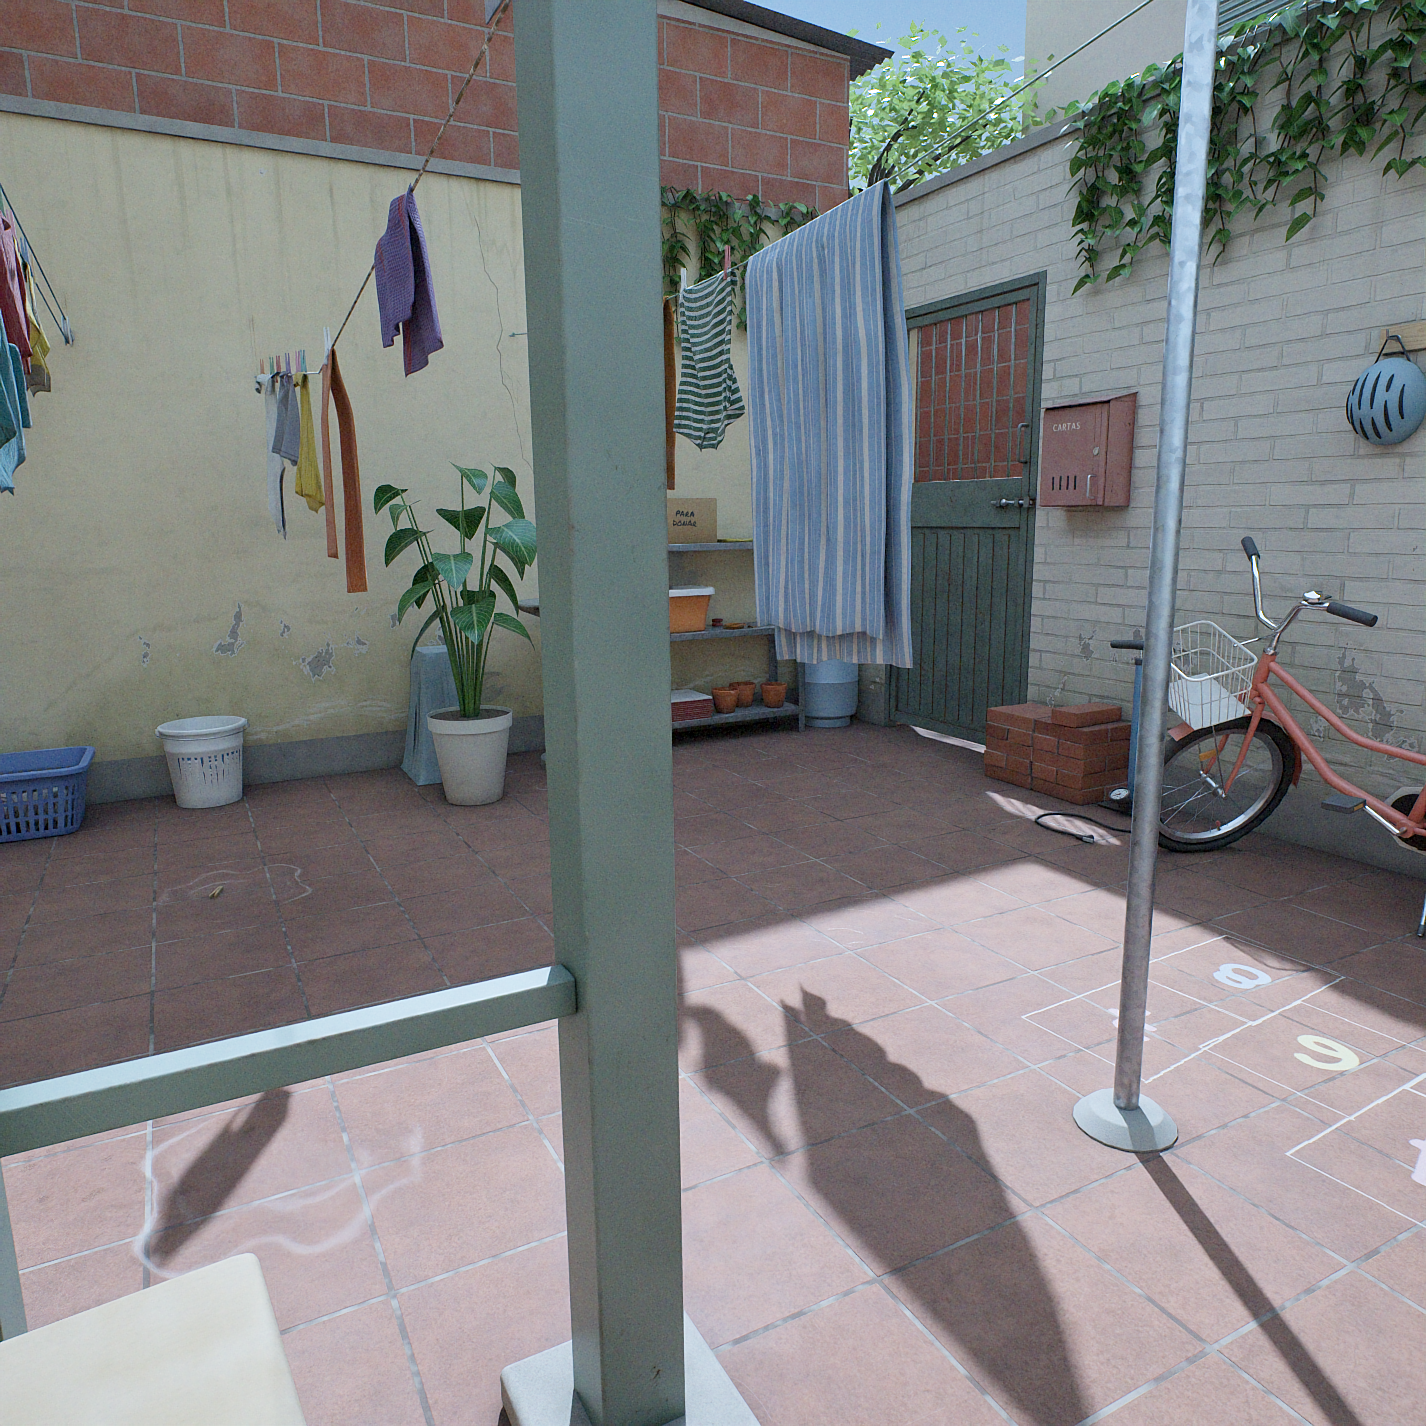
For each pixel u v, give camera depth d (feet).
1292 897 9.115
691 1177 5.370
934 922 8.660
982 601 14.382
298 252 12.712
